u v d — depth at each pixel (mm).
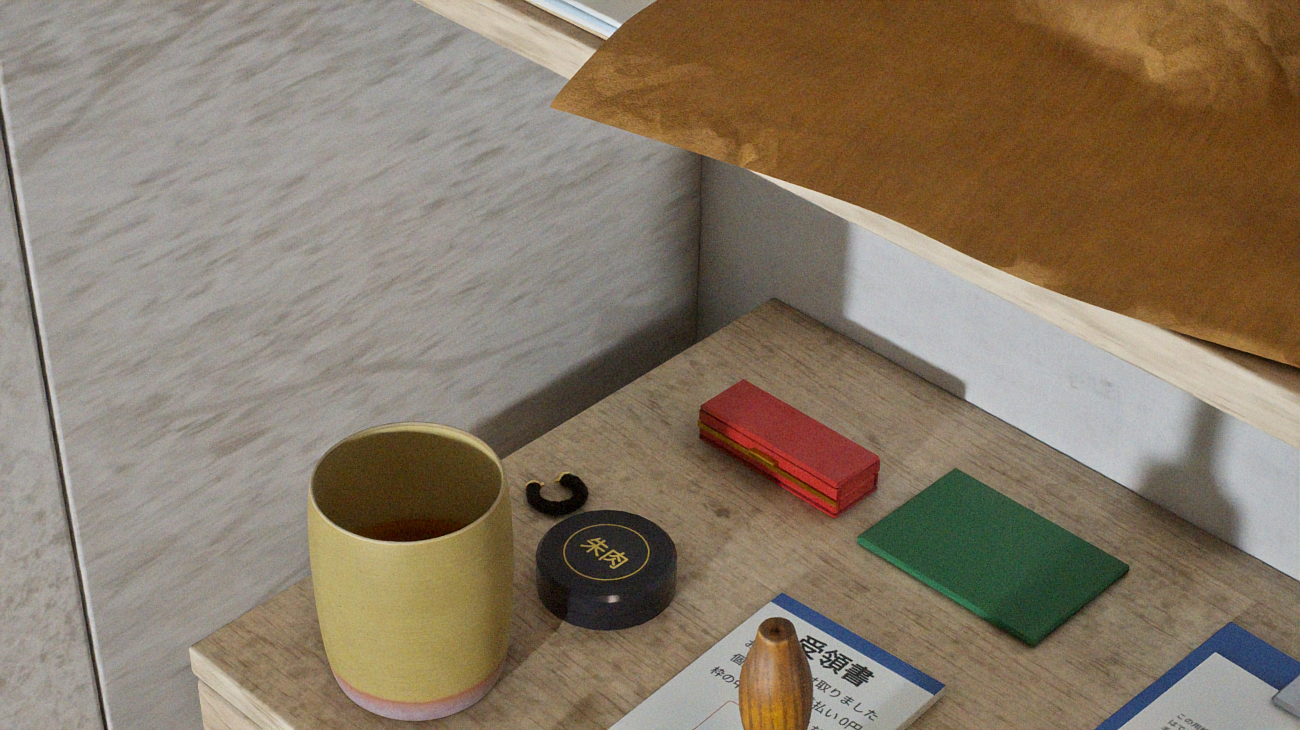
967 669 1030
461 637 969
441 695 985
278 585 1144
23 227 938
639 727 991
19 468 990
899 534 1095
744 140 769
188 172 987
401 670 972
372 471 1006
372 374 1128
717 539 1096
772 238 1234
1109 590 1072
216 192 1004
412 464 1010
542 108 1134
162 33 945
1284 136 771
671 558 1057
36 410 983
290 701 1008
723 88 789
